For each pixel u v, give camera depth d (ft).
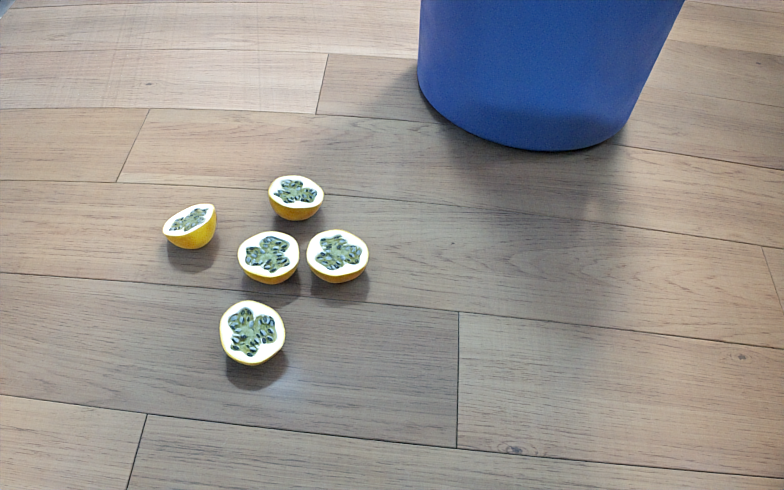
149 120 2.686
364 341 2.048
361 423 1.898
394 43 2.952
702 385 1.925
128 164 2.536
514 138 2.423
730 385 1.921
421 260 2.217
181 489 1.808
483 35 2.108
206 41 3.014
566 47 2.002
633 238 2.257
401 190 2.401
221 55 2.937
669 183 2.413
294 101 2.715
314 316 2.104
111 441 1.890
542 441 1.848
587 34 1.944
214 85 2.803
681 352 1.992
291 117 2.655
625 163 2.475
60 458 1.864
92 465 1.850
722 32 3.052
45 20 3.243
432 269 2.194
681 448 1.816
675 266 2.184
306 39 2.988
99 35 3.109
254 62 2.892
